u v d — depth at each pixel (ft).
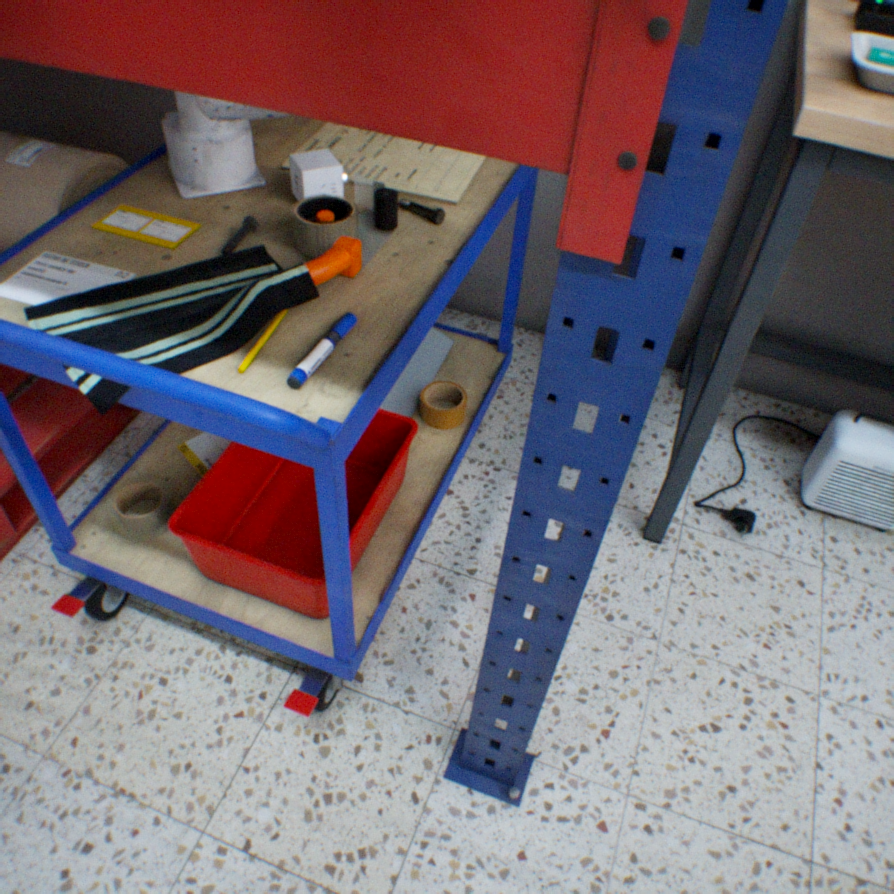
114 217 3.440
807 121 2.923
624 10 1.265
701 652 4.494
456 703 4.184
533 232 5.926
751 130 4.828
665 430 5.819
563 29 1.336
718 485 5.451
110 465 5.229
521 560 2.481
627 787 3.910
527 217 4.643
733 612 4.704
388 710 4.131
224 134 3.546
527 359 6.313
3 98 6.889
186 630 4.388
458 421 4.884
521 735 3.395
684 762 4.019
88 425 5.383
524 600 2.636
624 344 1.759
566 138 1.474
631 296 1.665
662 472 5.507
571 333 1.792
